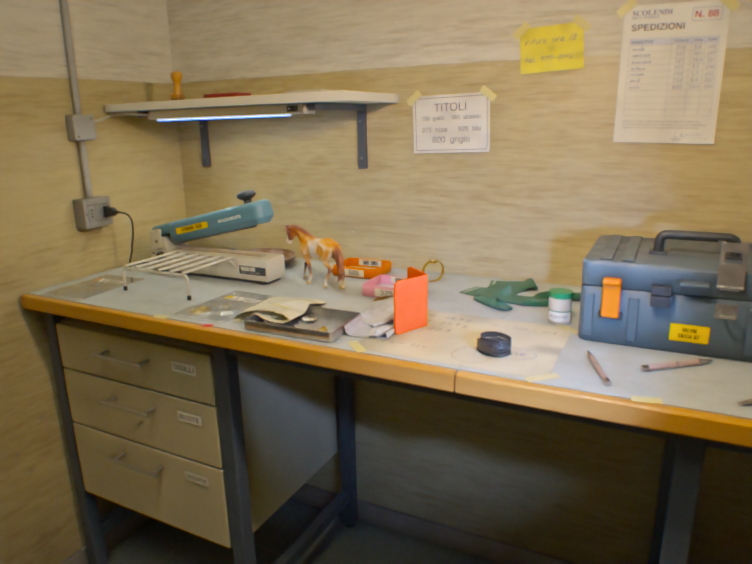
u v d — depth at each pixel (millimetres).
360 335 1173
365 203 1719
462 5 1459
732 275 970
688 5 1241
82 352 1536
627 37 1310
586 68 1365
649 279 1038
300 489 2101
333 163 1735
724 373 959
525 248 1534
